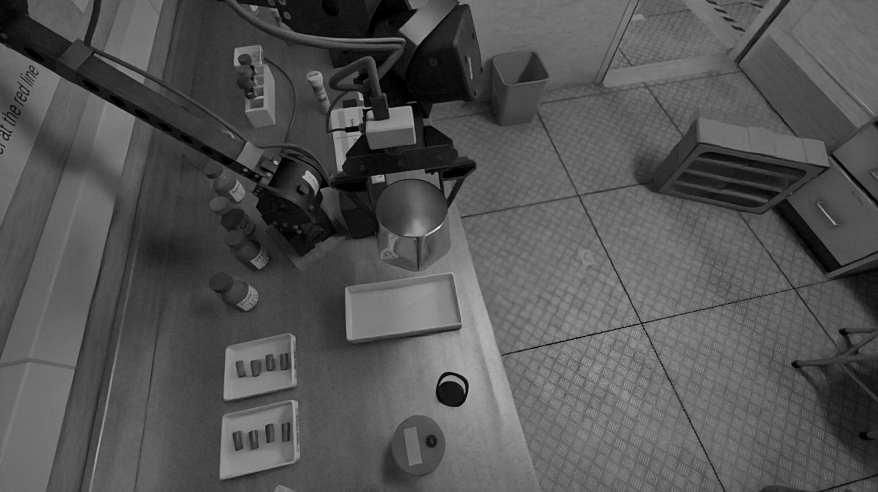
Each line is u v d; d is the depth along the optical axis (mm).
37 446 401
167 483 540
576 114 2156
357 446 561
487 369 614
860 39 1722
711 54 2413
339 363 620
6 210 448
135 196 682
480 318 656
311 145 853
